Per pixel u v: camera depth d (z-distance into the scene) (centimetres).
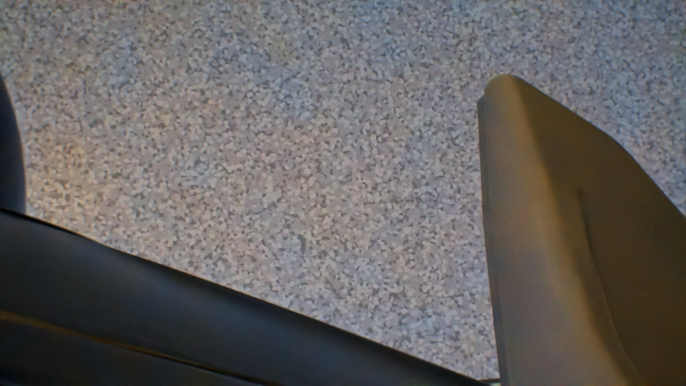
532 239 10.0
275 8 44.8
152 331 9.8
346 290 42.7
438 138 44.4
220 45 44.2
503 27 45.7
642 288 10.4
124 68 43.6
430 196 43.9
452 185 44.0
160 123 43.3
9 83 42.9
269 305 12.1
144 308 10.3
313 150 43.7
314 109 44.1
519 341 9.6
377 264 43.1
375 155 44.0
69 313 9.5
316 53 44.6
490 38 45.5
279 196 43.2
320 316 42.4
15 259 10.1
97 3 44.0
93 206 42.3
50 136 42.7
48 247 10.8
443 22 45.4
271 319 11.8
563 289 9.5
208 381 9.4
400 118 44.4
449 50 45.2
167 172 42.9
